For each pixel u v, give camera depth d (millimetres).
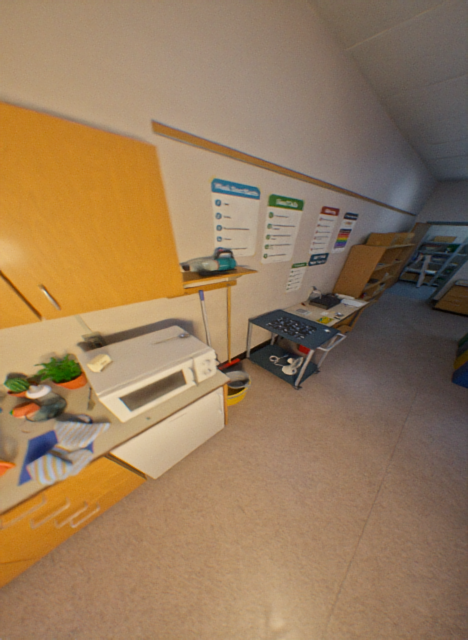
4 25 461
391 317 3652
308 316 2122
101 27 544
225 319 1671
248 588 857
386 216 2799
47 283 550
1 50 475
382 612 817
